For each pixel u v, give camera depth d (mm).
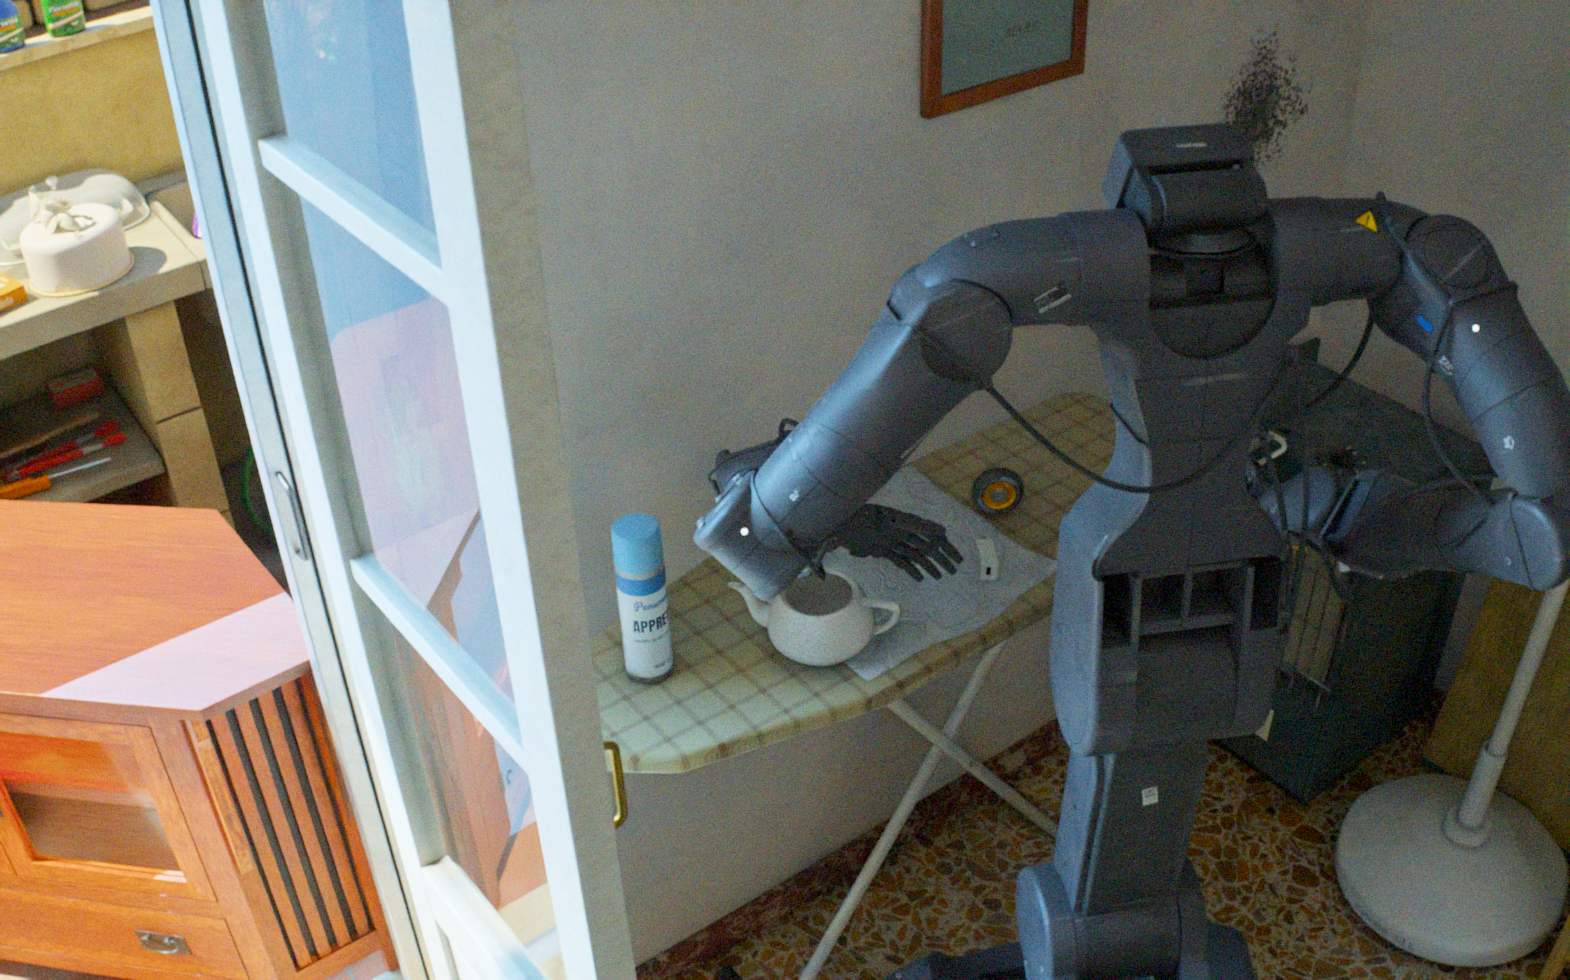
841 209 1944
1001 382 2304
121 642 2071
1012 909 2587
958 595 1913
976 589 1922
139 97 3180
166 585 2179
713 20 1692
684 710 1756
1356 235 1305
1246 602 1441
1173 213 1285
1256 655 1466
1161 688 1471
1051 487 2105
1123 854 1664
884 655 1823
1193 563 1432
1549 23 2194
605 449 1887
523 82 1584
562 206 1686
